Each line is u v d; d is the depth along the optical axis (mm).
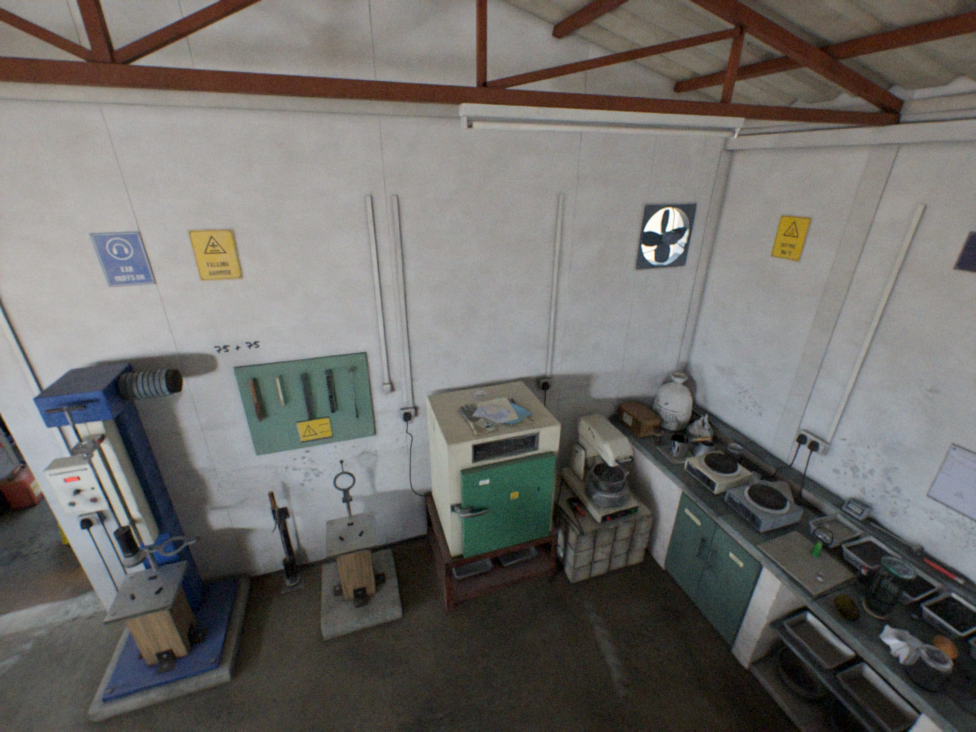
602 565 3147
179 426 2537
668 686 2506
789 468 2848
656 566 3259
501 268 2793
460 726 2320
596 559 3089
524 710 2390
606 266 3040
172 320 2309
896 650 1820
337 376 2707
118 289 2178
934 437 2134
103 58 1151
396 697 2444
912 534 2273
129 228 2096
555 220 2782
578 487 3204
